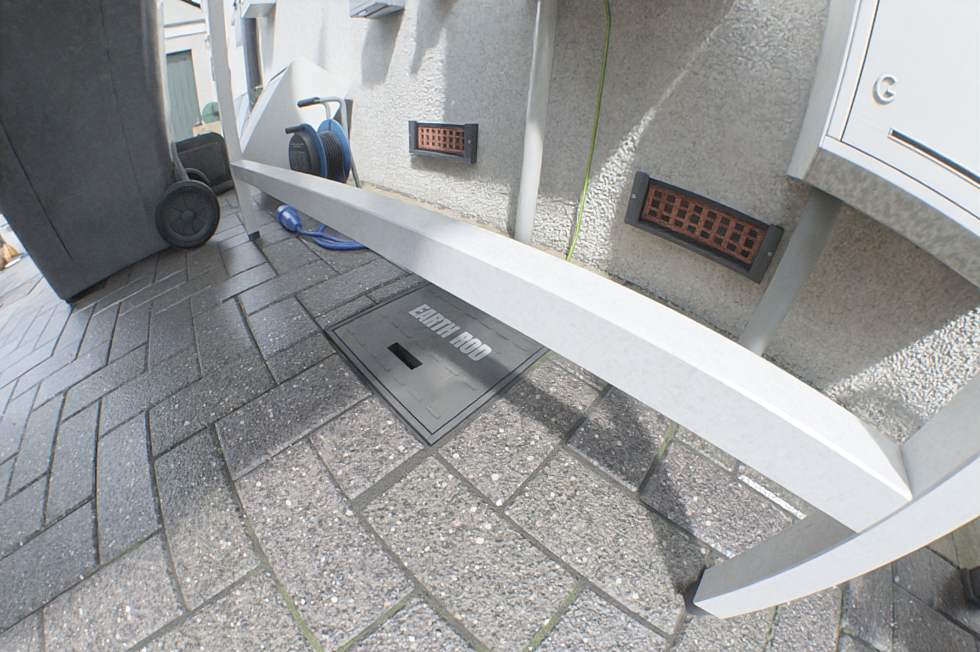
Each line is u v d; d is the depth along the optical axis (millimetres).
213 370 367
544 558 236
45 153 262
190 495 229
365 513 257
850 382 347
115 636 99
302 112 852
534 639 183
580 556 236
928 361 225
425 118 790
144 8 271
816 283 354
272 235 733
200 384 342
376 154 1023
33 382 259
